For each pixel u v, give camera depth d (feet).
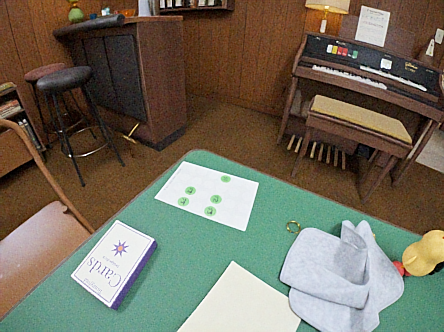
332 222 0.856
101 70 4.376
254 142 5.584
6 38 3.206
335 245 0.718
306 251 0.737
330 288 0.534
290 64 5.841
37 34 3.883
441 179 4.232
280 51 5.788
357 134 3.059
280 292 0.616
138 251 0.680
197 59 7.634
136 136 5.368
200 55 7.458
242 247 0.769
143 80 3.822
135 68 3.661
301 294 0.593
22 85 4.065
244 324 0.519
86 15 4.857
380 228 0.803
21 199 3.480
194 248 0.762
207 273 0.679
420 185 4.082
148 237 0.731
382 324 0.456
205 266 0.701
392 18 3.516
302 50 4.123
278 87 6.481
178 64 4.523
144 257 0.673
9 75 3.649
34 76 3.495
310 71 3.915
